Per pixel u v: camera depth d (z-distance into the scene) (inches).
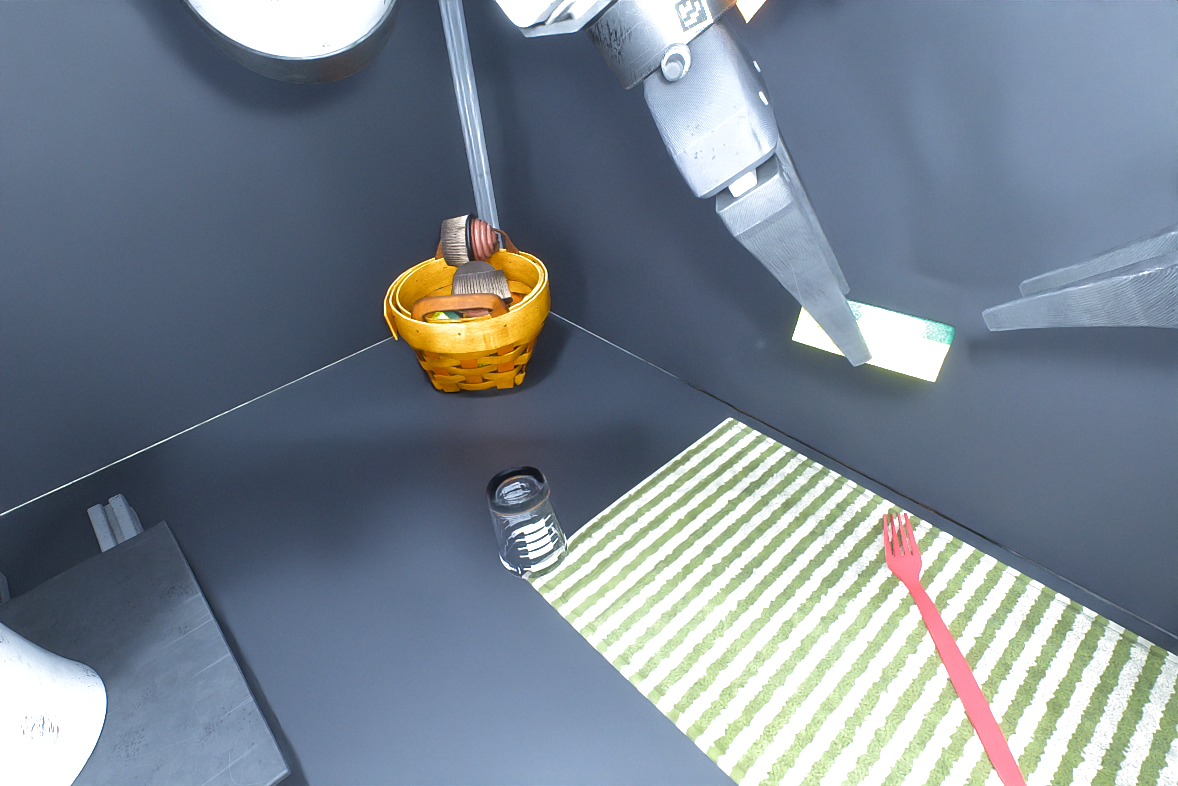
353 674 18.88
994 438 19.35
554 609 20.17
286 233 28.33
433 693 18.24
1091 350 16.30
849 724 16.61
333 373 31.84
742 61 9.79
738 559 21.00
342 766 16.82
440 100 30.59
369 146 29.21
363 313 32.54
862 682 17.46
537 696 17.96
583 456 25.72
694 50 9.49
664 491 23.66
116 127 22.82
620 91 24.07
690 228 24.64
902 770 15.66
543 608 20.22
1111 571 18.55
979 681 17.26
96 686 17.23
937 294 18.61
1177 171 13.52
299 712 18.07
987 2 14.60
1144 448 16.43
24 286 22.93
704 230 24.16
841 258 20.40
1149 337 15.25
